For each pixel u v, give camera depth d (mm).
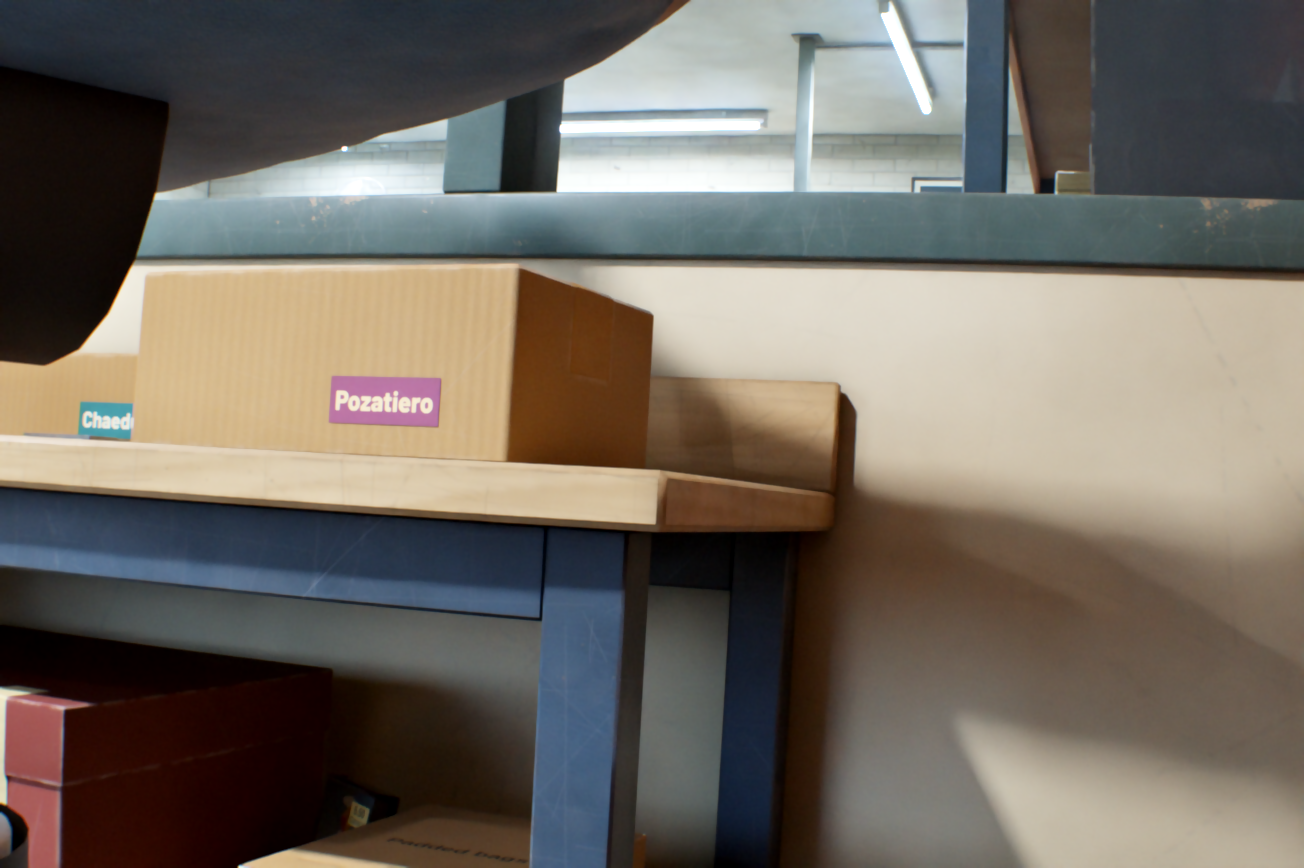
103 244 310
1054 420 938
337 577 650
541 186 1121
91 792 742
